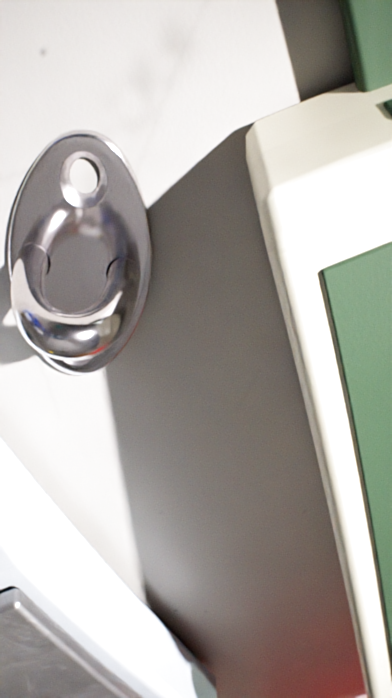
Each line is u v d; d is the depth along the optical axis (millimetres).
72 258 124
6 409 151
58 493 170
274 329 139
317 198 85
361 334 89
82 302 131
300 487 172
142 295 130
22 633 147
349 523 104
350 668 249
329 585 204
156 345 141
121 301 115
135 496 171
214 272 130
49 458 162
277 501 175
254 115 110
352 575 110
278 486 171
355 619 116
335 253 86
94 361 140
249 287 133
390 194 82
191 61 104
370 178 83
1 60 101
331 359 92
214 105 109
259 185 92
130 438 158
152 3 97
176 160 115
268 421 156
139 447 160
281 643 228
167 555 189
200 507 175
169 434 158
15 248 122
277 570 196
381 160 83
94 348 109
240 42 102
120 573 194
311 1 98
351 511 103
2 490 141
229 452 162
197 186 119
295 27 100
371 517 102
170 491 171
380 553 105
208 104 109
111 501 172
